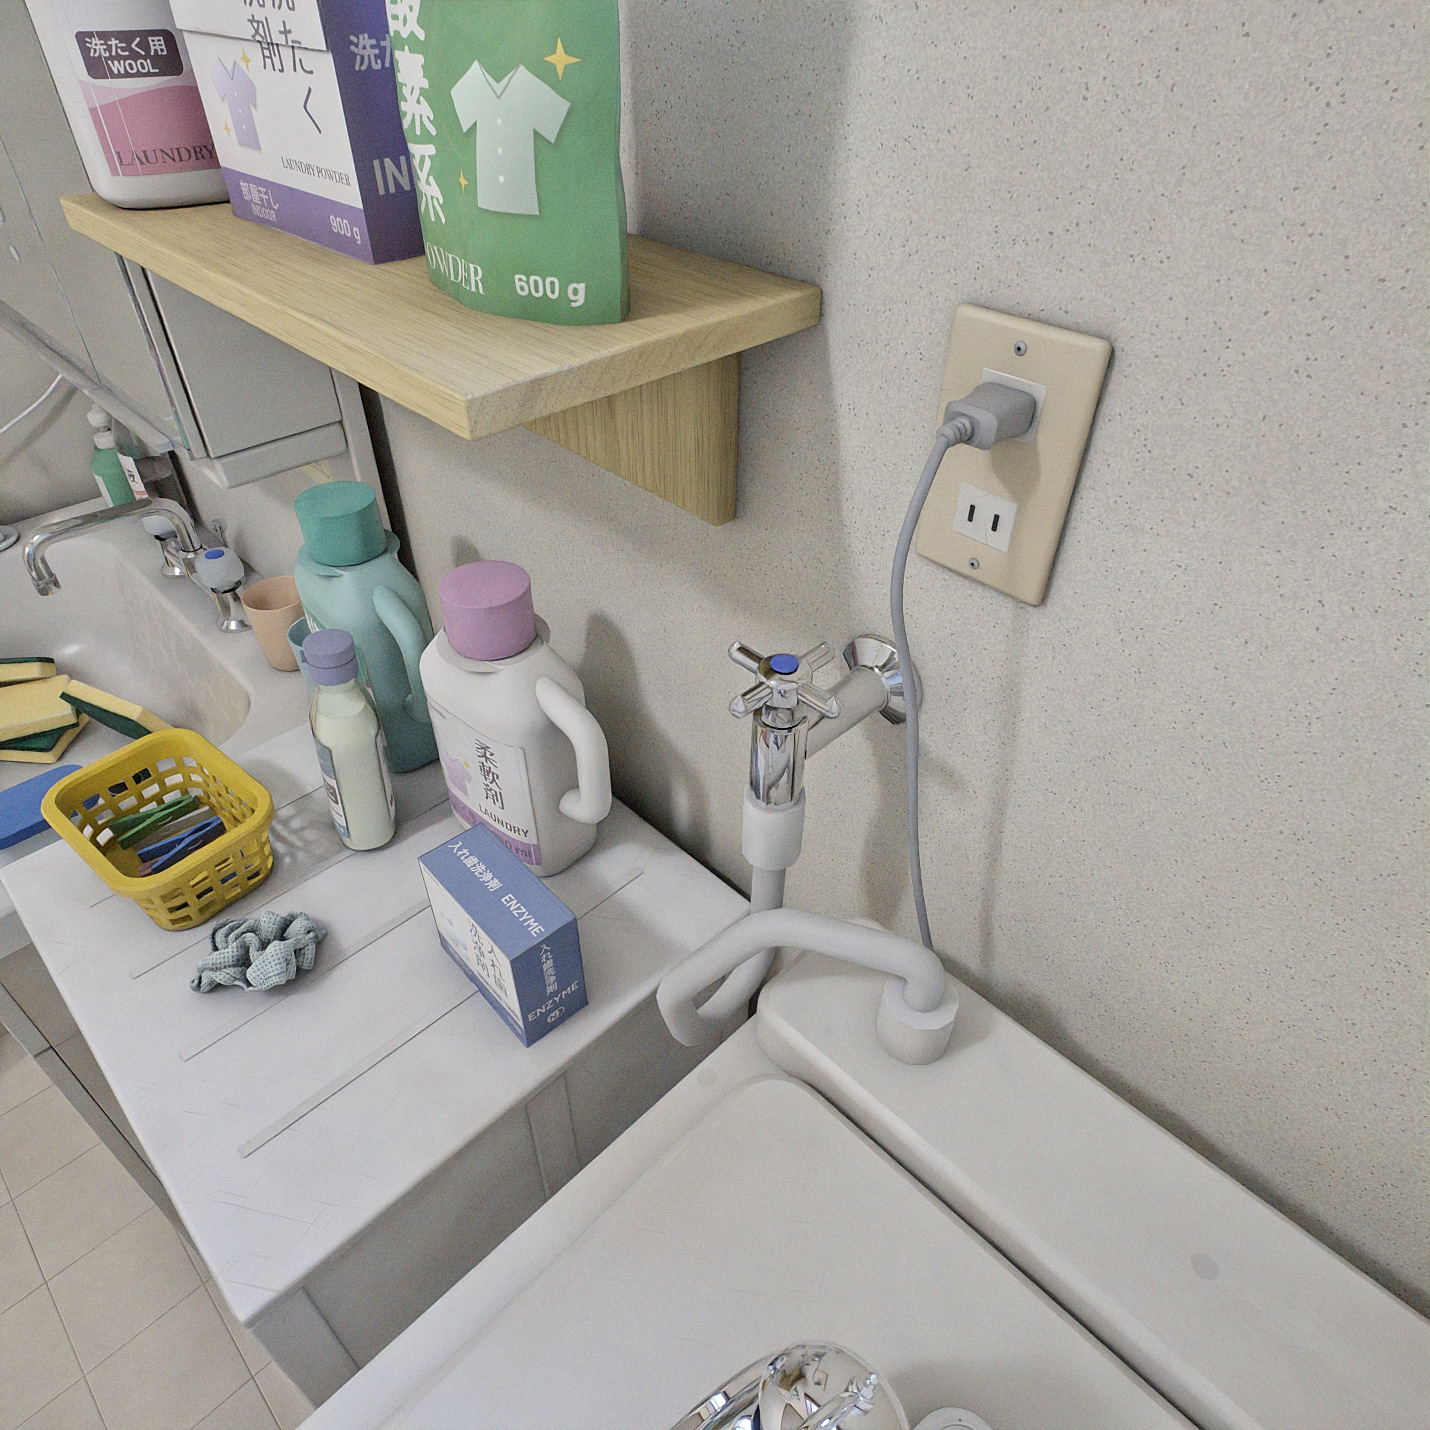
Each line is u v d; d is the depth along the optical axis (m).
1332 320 0.337
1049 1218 0.459
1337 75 0.306
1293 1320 0.426
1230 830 0.458
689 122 0.499
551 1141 0.714
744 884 0.822
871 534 0.537
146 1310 1.373
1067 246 0.390
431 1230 0.653
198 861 0.710
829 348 0.500
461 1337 0.453
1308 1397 0.404
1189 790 0.464
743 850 0.576
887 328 0.469
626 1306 0.439
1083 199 0.378
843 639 0.593
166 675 1.362
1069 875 0.546
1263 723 0.422
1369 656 0.378
